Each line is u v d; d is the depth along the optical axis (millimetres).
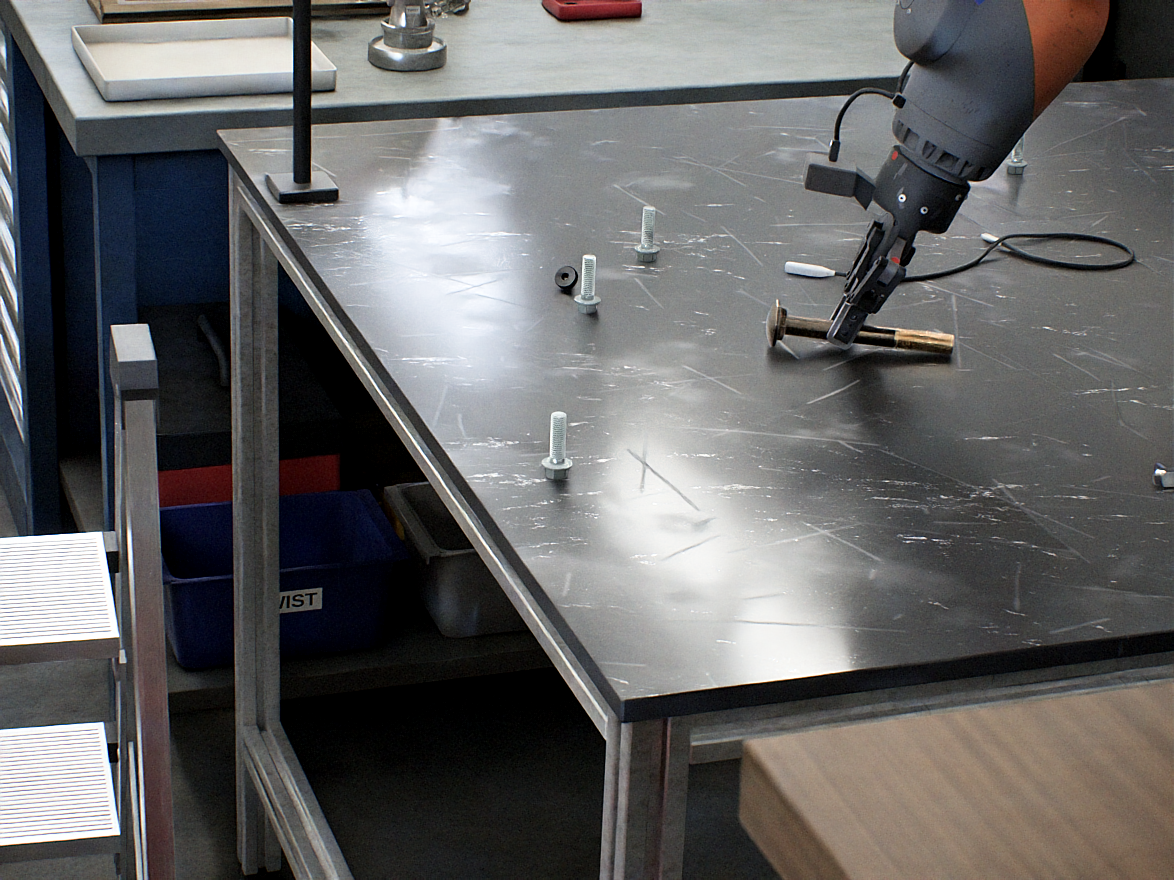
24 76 3574
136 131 2890
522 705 3612
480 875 3219
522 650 3330
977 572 1925
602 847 1830
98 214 2939
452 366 2253
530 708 3605
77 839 2409
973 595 1890
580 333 2338
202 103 2932
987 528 1996
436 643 3336
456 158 2796
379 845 3272
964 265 2535
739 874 3244
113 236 2952
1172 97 3133
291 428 3416
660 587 1882
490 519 1983
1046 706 727
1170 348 2363
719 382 2245
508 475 2050
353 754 3472
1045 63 2181
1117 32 5392
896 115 2252
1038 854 656
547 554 1924
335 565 3231
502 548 1960
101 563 2382
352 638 3293
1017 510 2028
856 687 1785
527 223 2609
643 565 1913
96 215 2952
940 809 674
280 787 2958
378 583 3267
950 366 2301
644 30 3306
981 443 2146
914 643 1818
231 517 3391
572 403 2189
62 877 3177
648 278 2477
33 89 3584
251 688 3066
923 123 2219
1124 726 718
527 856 3262
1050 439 2160
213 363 3590
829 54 3235
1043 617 1863
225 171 2970
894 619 1851
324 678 3253
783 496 2034
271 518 2991
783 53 3231
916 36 2182
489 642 3344
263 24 3187
